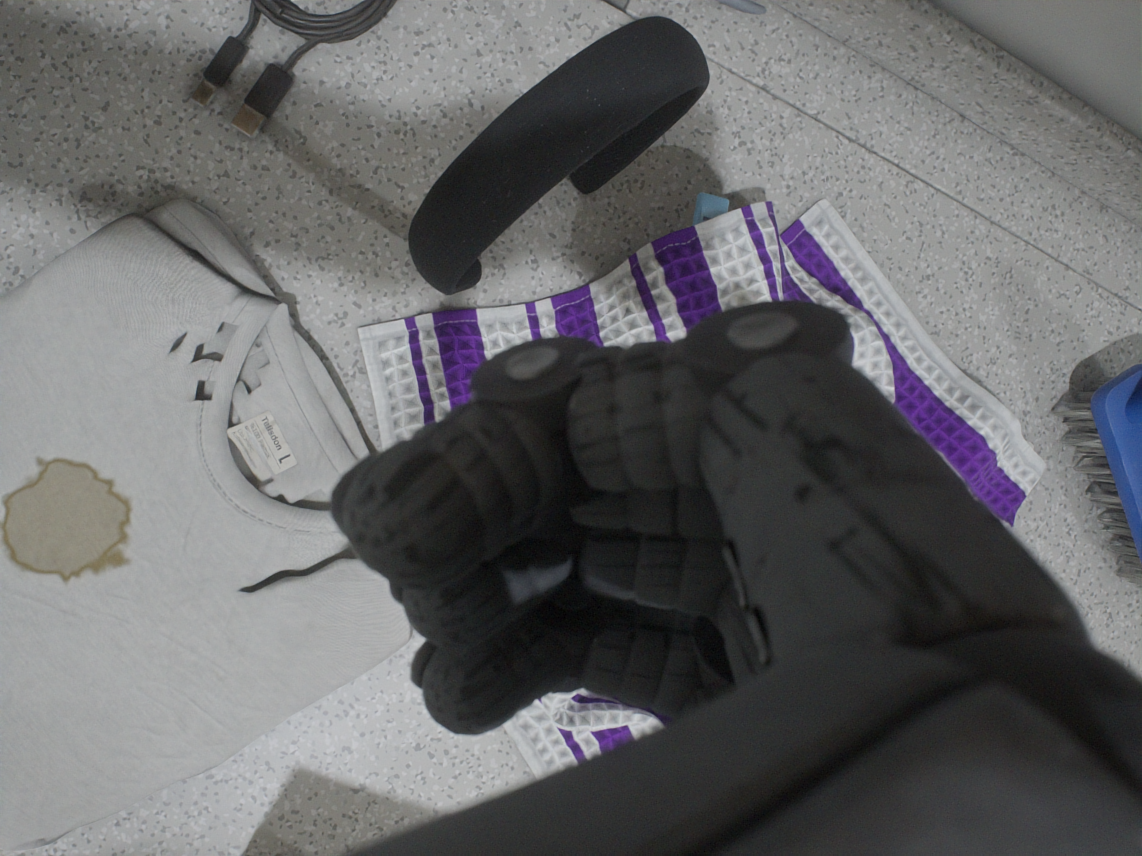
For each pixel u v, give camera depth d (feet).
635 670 0.314
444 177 0.724
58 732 1.033
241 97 1.098
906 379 1.301
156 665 1.049
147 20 1.069
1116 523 1.363
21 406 1.000
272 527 1.094
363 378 1.150
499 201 0.701
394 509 0.180
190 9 1.079
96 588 1.033
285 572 1.137
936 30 1.136
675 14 1.209
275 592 1.081
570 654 0.320
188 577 1.056
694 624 0.323
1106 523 1.376
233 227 1.105
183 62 1.081
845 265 1.273
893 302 1.293
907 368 1.303
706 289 1.113
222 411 1.086
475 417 0.197
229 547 1.075
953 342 1.328
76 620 1.026
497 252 1.177
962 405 1.274
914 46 1.188
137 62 1.070
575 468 0.209
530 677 0.304
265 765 1.151
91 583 1.033
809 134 1.260
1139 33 1.027
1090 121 1.191
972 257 1.327
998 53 1.154
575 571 0.306
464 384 1.131
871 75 1.276
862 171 1.281
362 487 0.185
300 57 1.110
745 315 0.202
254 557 1.082
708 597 0.289
